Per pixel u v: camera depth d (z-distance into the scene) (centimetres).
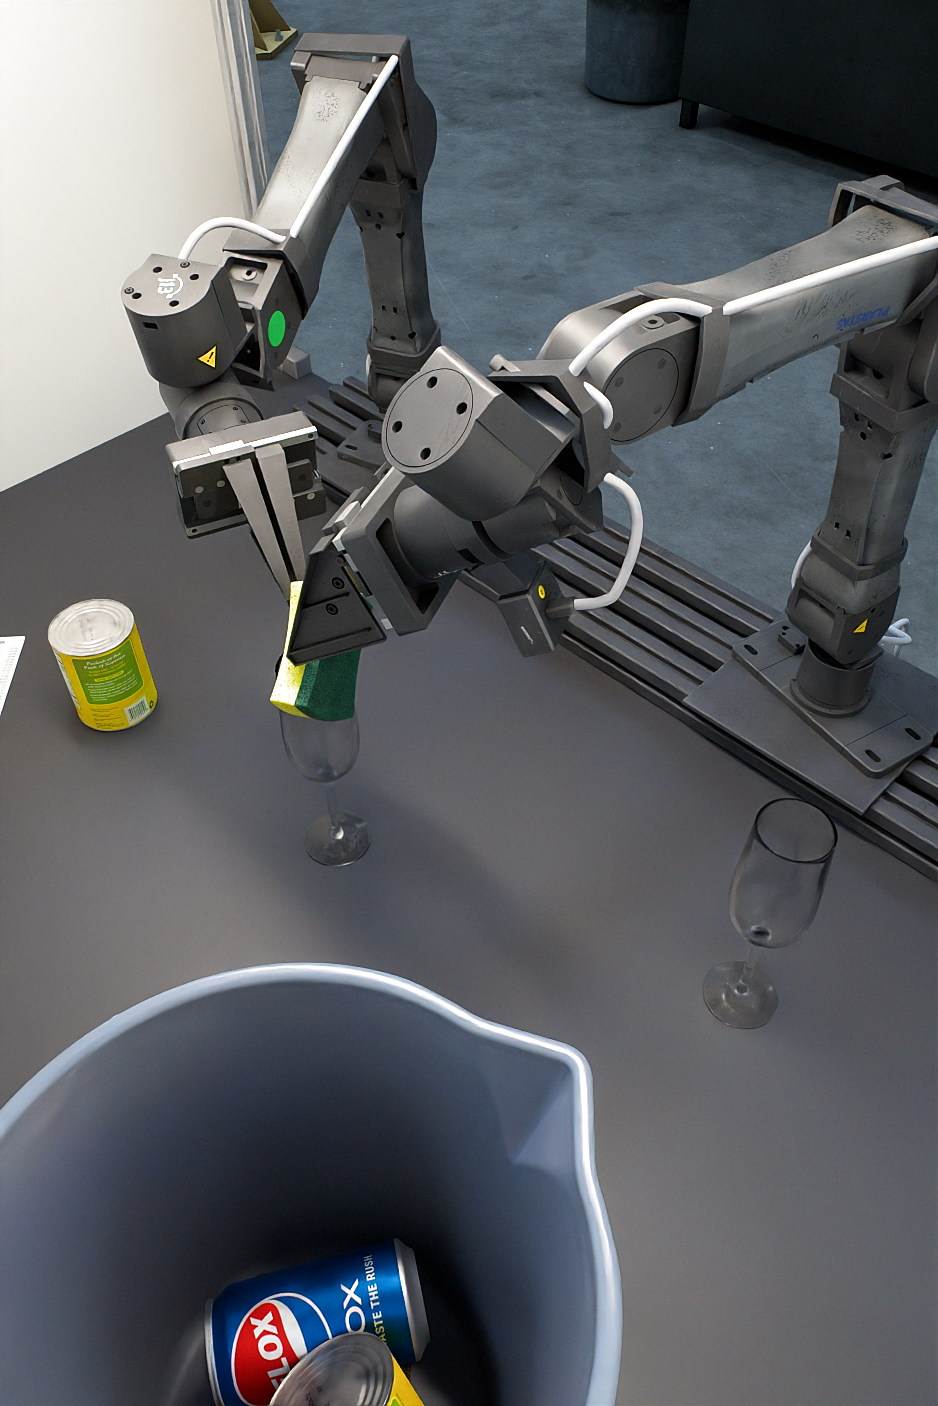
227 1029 59.8
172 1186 65.4
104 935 91.5
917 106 378.9
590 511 63.8
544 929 91.6
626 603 112.9
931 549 268.2
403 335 111.5
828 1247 75.0
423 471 55.2
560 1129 54.4
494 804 100.5
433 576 67.1
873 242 64.9
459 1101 60.4
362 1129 67.2
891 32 373.1
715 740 105.0
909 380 72.1
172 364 76.1
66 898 94.0
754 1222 76.1
